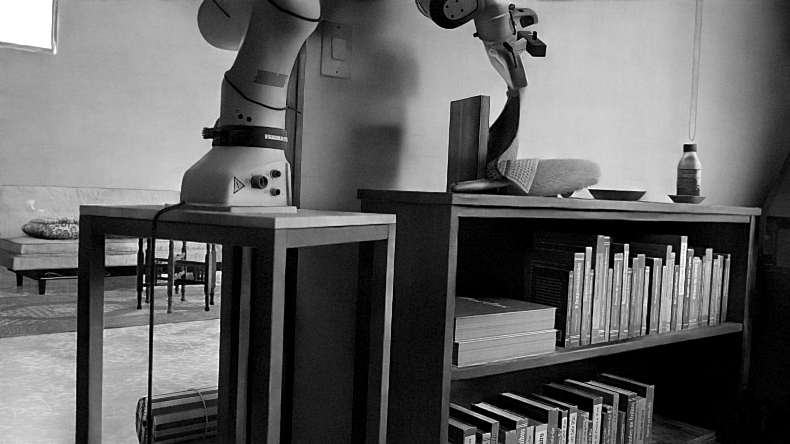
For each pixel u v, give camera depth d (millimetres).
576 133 2036
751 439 2433
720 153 2535
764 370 2534
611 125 2133
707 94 2456
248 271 1494
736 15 2545
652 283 1831
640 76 2208
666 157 2325
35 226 4702
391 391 1480
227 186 1095
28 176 5707
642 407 1837
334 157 1544
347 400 1608
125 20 6088
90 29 5919
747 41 2605
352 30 1541
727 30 2512
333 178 1546
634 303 1782
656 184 2299
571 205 1529
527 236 1901
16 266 4491
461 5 1435
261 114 1168
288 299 1483
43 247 4599
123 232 1090
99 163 6038
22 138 5661
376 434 1320
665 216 1786
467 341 1411
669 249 1862
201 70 6533
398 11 1623
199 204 1092
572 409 1656
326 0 1506
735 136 2593
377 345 1314
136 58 6167
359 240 1199
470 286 1784
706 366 2161
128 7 6095
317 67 1504
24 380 2750
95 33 5946
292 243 1013
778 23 2746
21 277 5106
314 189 1519
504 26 1483
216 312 4398
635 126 2208
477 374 1414
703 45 2421
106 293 4928
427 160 1704
